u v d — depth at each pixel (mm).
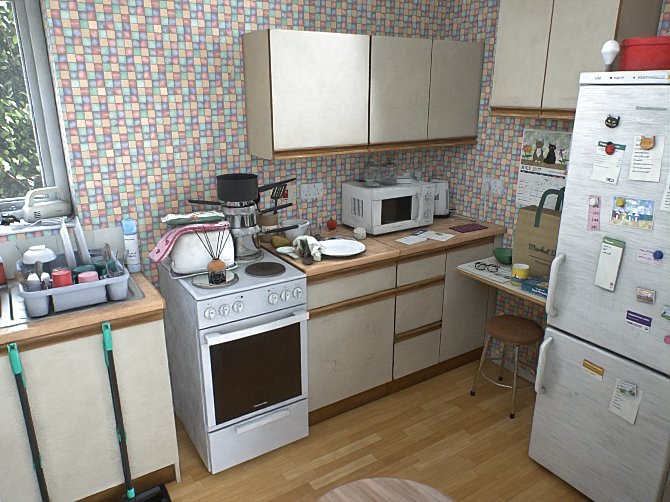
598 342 1975
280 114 2354
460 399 2883
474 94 2989
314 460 2412
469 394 2930
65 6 2060
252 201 2466
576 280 2011
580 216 1952
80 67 2143
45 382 1836
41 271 1845
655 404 1828
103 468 2041
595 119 1841
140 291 2050
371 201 2760
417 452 2465
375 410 2785
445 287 2881
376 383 2776
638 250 1789
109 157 2293
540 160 2748
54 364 1837
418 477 2306
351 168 3025
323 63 2406
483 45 2929
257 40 2336
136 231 2248
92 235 2333
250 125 2556
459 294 2964
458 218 3211
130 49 2227
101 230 2348
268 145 2420
